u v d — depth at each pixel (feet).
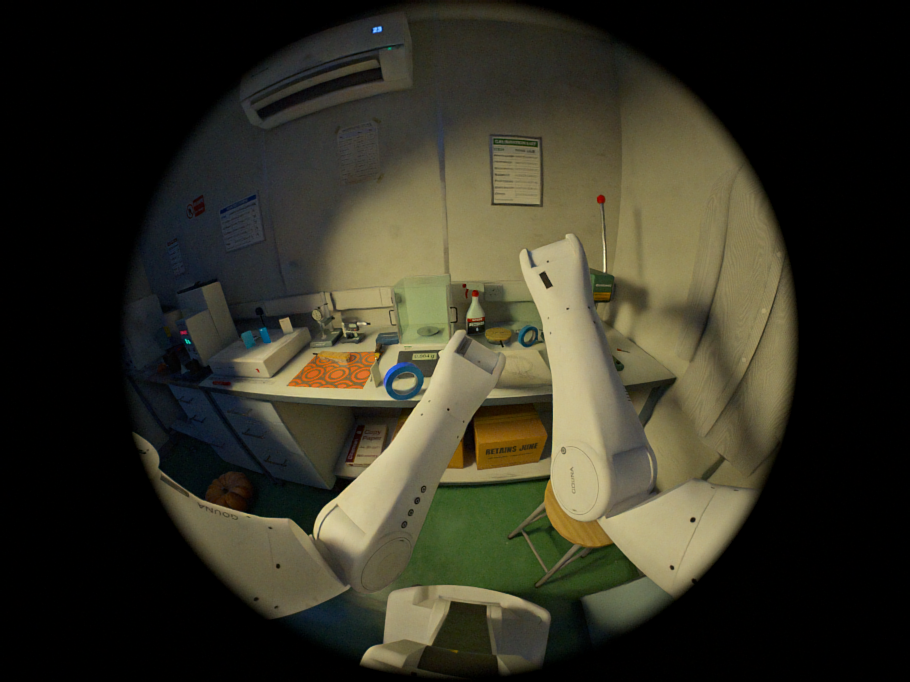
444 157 2.713
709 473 1.429
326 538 0.546
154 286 3.228
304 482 3.297
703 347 1.581
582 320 0.795
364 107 2.281
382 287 3.445
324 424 3.529
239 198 2.686
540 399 2.147
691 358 1.747
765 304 0.848
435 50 1.869
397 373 1.984
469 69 2.046
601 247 3.267
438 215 3.106
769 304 0.813
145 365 2.383
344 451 3.949
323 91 1.831
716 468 1.357
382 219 3.109
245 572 0.227
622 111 2.128
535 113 2.358
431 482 0.758
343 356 2.746
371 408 4.843
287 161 2.545
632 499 0.493
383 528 0.561
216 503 2.338
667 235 2.108
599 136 2.433
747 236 0.922
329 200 2.922
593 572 2.169
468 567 2.556
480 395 1.020
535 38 1.703
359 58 1.521
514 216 3.106
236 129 2.078
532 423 3.549
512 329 3.571
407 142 2.592
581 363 0.732
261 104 1.647
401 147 2.623
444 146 2.637
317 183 2.779
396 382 2.406
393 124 2.449
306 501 3.391
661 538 0.280
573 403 0.695
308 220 3.037
